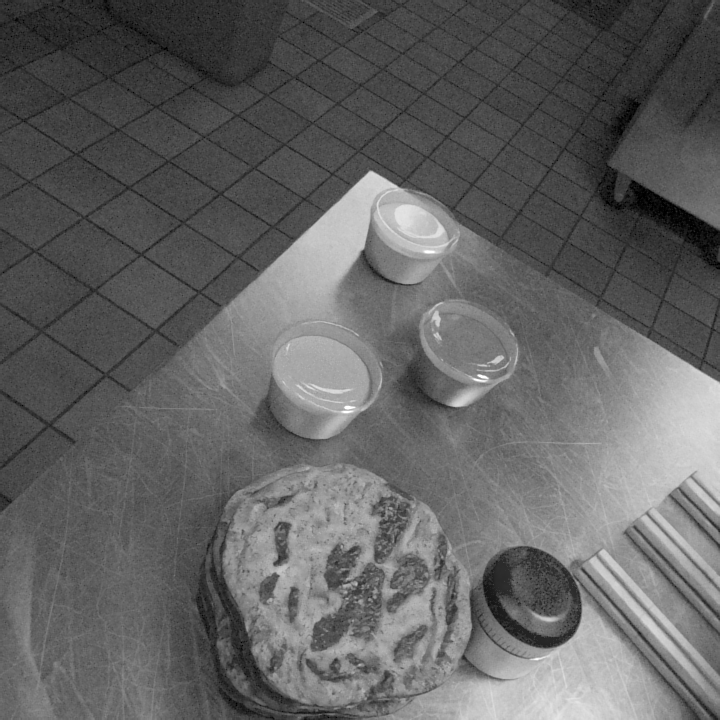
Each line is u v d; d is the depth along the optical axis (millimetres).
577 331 756
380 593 457
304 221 2173
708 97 2241
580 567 578
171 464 540
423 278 725
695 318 2441
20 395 1586
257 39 2414
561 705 516
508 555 502
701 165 2453
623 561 603
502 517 595
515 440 647
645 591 592
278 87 2546
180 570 496
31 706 425
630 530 616
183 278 1911
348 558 464
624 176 2603
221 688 454
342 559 462
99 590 473
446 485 598
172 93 2352
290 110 2487
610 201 2679
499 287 762
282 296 669
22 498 494
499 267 781
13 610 452
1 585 458
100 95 2246
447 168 2542
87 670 444
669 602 593
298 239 719
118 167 2083
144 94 2309
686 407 735
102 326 1751
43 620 454
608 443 676
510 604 480
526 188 2607
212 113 2350
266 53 2532
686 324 2406
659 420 713
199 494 532
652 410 719
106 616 465
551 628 478
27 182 1958
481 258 782
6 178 1940
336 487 491
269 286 671
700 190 2494
